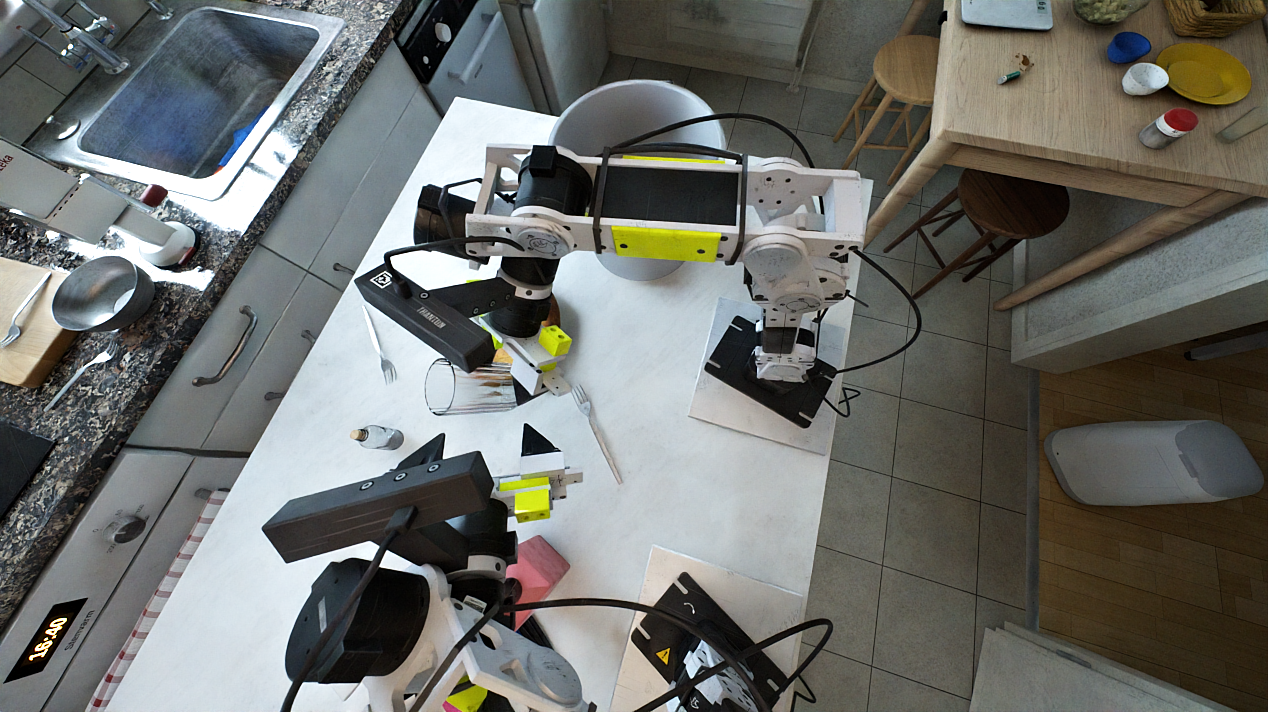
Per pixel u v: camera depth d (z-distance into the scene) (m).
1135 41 0.976
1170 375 1.483
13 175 0.543
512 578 0.495
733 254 0.302
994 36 1.033
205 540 0.693
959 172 1.795
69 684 0.675
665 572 0.636
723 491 0.681
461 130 0.954
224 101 1.048
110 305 0.706
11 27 0.793
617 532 0.669
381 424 0.743
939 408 1.483
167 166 0.977
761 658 0.587
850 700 1.227
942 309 1.600
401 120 1.064
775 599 0.618
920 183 1.135
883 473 1.422
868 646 1.267
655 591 0.629
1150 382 1.478
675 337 0.770
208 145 1.038
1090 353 1.317
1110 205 1.303
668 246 0.310
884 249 1.678
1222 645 1.229
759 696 0.233
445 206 0.346
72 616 0.656
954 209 1.738
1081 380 1.491
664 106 0.675
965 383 1.507
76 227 0.600
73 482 0.619
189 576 0.677
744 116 0.377
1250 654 1.219
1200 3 0.991
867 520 1.378
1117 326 1.166
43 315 0.688
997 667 1.175
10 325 0.685
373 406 0.754
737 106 1.969
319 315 0.982
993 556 1.328
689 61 2.039
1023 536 1.342
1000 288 1.617
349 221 0.994
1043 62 1.000
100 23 0.856
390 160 1.063
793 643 0.600
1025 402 1.476
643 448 0.709
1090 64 0.991
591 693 0.602
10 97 0.818
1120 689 0.914
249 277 0.814
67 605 0.647
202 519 0.757
